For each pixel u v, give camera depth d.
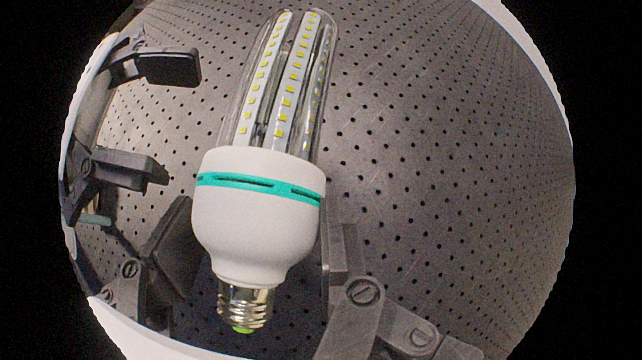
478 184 0.249
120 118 0.270
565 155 0.266
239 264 0.078
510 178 0.251
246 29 0.298
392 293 0.224
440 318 0.215
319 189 0.091
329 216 0.080
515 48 0.326
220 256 0.078
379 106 0.268
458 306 0.217
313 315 0.219
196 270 0.091
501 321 0.205
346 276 0.061
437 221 0.240
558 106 0.303
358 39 0.292
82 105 0.061
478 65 0.292
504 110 0.274
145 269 0.062
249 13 0.308
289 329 0.216
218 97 0.271
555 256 0.217
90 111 0.073
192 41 0.297
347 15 0.305
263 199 0.074
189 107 0.269
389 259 0.232
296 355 0.208
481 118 0.269
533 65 0.323
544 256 0.222
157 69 0.093
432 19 0.313
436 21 0.312
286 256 0.080
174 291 0.072
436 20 0.313
